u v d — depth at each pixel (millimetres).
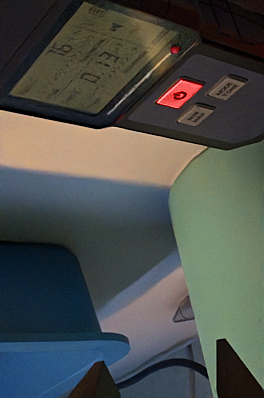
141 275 425
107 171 305
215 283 288
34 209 320
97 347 329
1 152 273
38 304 325
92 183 312
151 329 532
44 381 389
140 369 639
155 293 460
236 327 274
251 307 270
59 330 323
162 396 652
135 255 395
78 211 332
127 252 389
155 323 520
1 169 284
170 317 516
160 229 372
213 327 288
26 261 336
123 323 502
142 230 368
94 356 351
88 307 343
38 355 395
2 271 325
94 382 115
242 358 269
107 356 347
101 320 484
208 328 292
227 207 289
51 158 285
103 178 310
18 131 263
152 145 295
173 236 384
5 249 333
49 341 304
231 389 103
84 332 331
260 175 285
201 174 304
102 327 499
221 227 290
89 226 349
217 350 115
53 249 350
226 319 280
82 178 306
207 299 293
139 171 312
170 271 431
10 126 259
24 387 407
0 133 261
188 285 316
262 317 266
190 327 552
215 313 287
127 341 337
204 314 296
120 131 280
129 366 619
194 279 305
